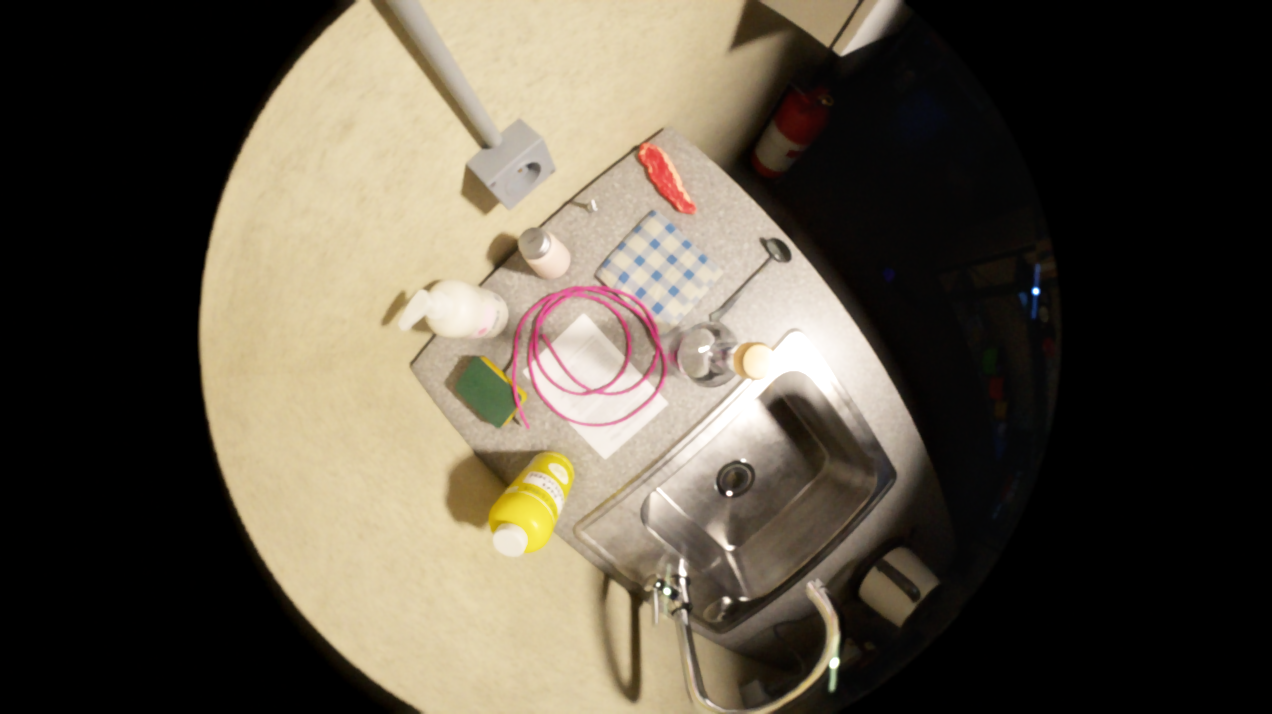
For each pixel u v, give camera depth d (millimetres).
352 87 109
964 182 1188
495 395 458
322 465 210
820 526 528
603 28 225
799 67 637
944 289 1409
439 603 209
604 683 240
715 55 386
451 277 423
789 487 654
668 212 497
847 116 1436
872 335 1403
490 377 459
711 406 490
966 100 1468
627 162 499
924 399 1394
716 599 478
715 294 494
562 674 222
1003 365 969
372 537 207
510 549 272
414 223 280
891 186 1425
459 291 355
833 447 607
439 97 182
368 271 269
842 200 1420
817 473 655
